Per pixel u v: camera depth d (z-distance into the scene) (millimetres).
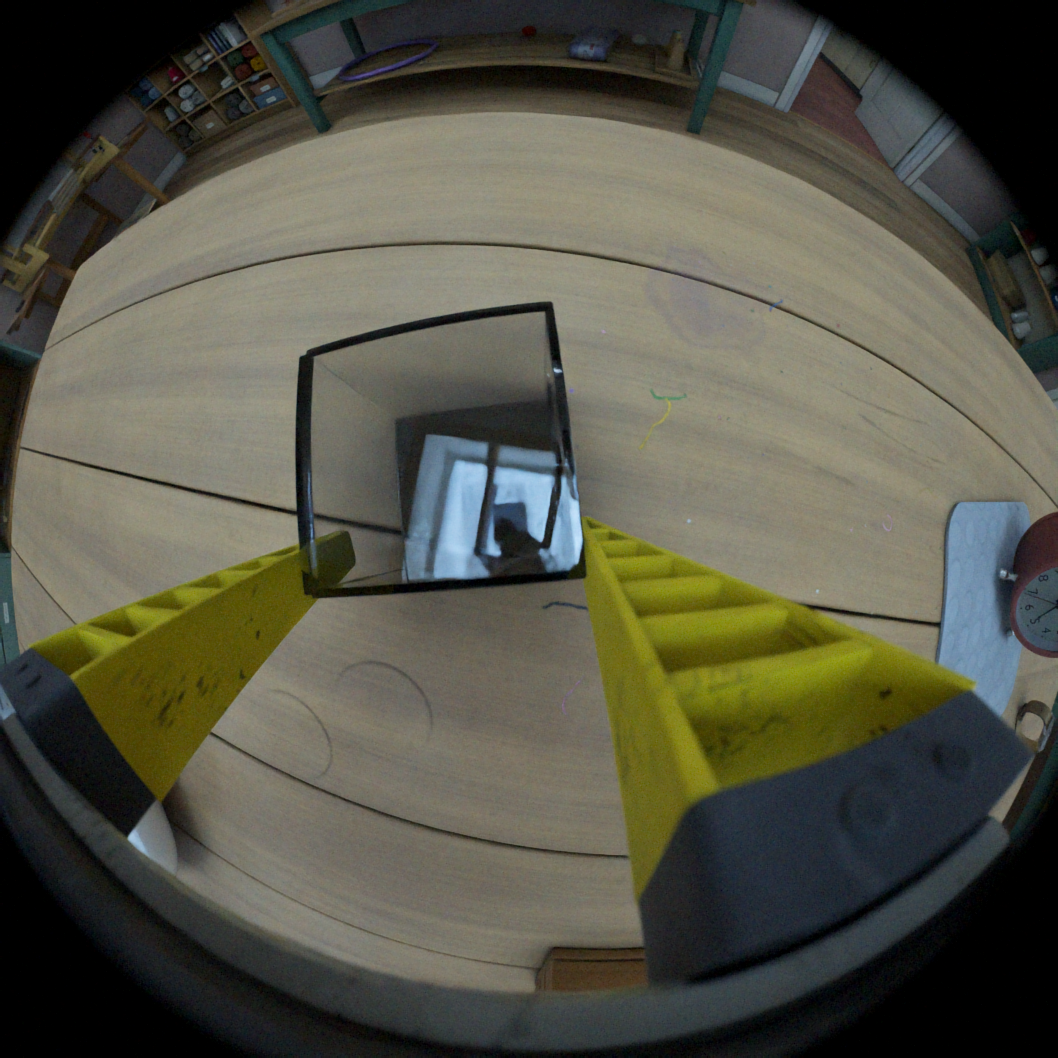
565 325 167
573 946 163
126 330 191
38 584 205
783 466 160
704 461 162
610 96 897
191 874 187
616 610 51
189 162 1072
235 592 68
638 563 70
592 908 163
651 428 163
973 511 143
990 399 143
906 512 153
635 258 165
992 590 140
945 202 640
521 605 167
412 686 170
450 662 169
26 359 570
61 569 197
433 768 169
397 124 176
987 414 144
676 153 162
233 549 177
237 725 178
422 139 174
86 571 191
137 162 710
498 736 167
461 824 168
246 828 179
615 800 163
